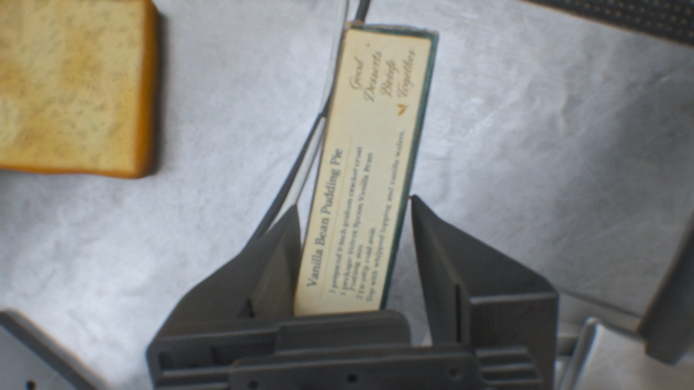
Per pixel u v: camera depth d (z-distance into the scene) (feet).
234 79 0.826
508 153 0.778
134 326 0.846
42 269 0.863
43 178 0.863
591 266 0.765
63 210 0.859
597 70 0.764
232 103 0.826
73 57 0.789
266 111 0.820
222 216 0.829
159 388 0.316
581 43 0.766
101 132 0.795
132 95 0.781
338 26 0.786
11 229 0.869
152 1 0.805
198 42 0.832
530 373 0.295
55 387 0.825
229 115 0.827
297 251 0.558
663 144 0.754
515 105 0.777
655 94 0.755
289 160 0.816
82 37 0.788
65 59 0.792
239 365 0.296
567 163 0.769
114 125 0.791
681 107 0.751
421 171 0.793
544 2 3.324
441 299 0.430
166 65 0.838
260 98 0.821
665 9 3.220
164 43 0.839
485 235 0.782
